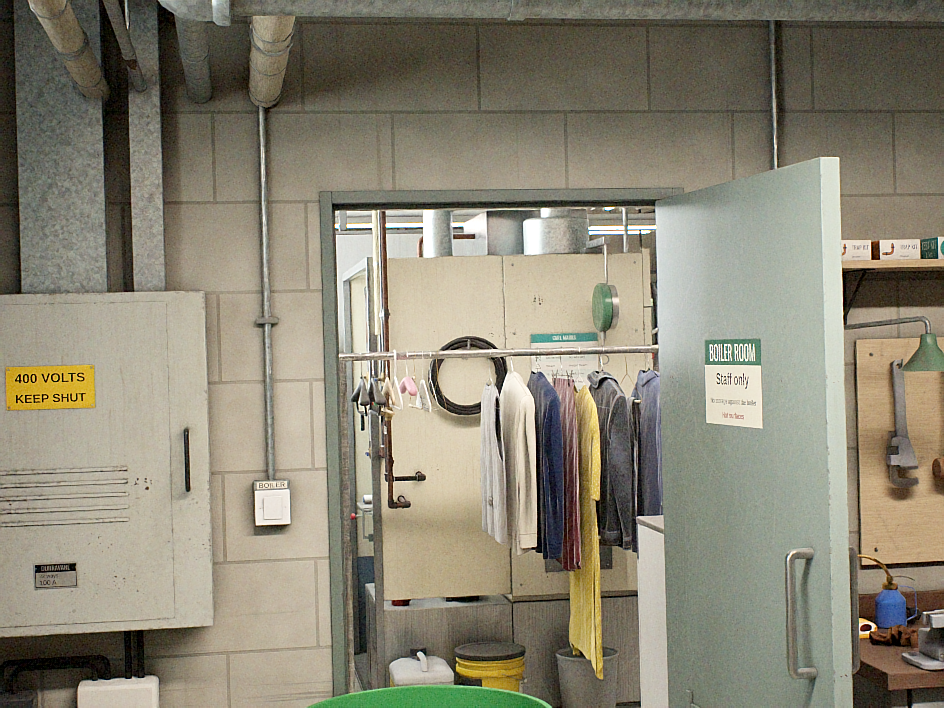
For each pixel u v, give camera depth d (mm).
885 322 3681
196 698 3681
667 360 3802
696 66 3881
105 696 3551
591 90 3837
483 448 5941
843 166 3945
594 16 2088
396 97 3757
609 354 6530
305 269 3722
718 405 3508
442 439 6424
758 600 3331
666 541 3841
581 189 3826
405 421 6399
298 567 3720
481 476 5992
